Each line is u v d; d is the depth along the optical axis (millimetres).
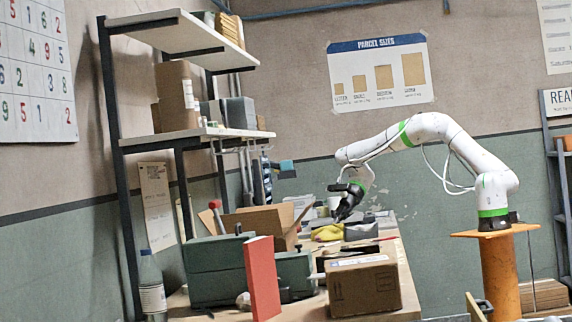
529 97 5750
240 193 5380
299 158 5878
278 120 5882
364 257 2589
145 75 3405
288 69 5868
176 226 3603
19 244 1995
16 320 1914
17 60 2083
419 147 5816
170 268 3407
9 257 1928
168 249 3417
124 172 2742
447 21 5779
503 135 5771
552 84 5736
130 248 2747
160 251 3291
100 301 2520
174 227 3566
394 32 5808
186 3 4418
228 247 2816
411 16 5796
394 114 5822
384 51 5814
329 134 5859
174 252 3508
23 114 2085
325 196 5872
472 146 4410
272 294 2563
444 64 5788
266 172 4085
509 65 5755
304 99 5865
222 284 2821
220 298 2822
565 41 5717
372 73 5824
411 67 5803
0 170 1942
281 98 5876
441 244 5822
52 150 2295
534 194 5765
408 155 5823
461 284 5818
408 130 4349
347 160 4555
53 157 2296
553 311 5202
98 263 2552
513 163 5771
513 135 5766
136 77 3265
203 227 4143
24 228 2038
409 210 5832
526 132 5758
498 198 4154
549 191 5757
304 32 5853
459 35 5775
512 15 5744
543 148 5752
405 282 2847
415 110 5811
